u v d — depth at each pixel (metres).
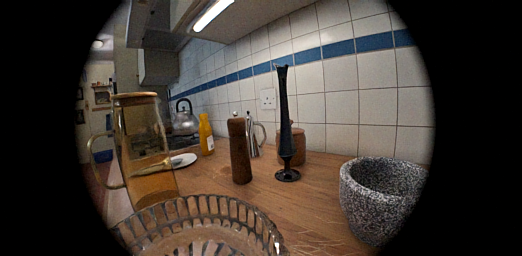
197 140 0.870
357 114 0.409
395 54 0.308
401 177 0.174
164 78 1.309
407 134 0.319
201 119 0.583
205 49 0.928
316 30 0.445
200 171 0.441
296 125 0.565
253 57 0.656
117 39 1.203
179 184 0.363
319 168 0.391
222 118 0.907
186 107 1.291
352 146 0.432
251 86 0.695
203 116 0.579
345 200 0.164
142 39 0.885
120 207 0.252
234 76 0.765
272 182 0.348
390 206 0.111
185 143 0.765
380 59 0.338
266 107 0.641
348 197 0.157
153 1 0.564
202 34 0.605
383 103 0.354
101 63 3.191
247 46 0.669
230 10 0.456
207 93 0.988
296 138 0.405
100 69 3.198
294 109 0.560
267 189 0.320
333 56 0.426
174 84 1.445
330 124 0.473
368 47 0.351
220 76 0.854
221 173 0.420
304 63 0.497
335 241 0.165
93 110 3.140
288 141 0.341
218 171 0.435
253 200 0.284
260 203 0.273
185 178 0.397
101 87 3.269
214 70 0.888
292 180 0.338
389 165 0.191
